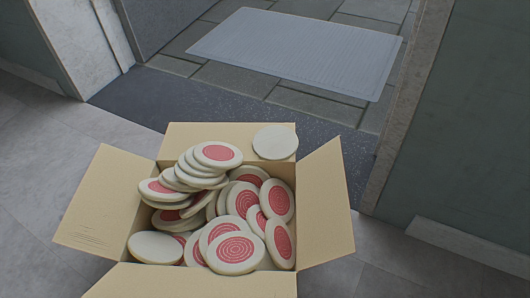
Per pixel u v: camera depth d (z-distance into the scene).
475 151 0.419
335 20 1.277
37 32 0.817
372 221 0.649
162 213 0.631
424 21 0.336
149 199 0.560
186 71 1.077
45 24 0.786
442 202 0.521
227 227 0.568
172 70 1.087
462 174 0.458
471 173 0.448
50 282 0.586
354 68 1.022
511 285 0.531
